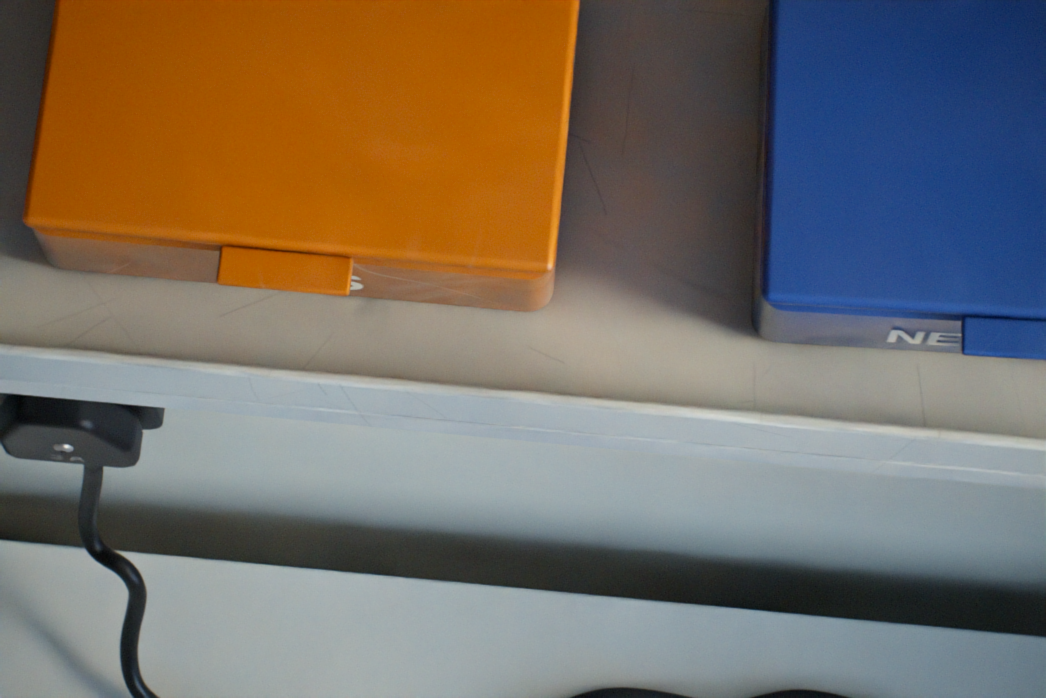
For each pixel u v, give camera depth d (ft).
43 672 3.236
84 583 3.267
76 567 3.272
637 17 1.560
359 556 3.486
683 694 3.238
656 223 1.525
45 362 1.458
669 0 1.563
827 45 1.478
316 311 1.508
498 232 1.445
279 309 1.508
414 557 3.466
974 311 1.439
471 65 1.472
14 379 1.491
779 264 1.442
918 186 1.455
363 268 1.461
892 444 1.458
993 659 3.255
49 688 3.231
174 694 3.231
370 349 1.502
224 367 1.450
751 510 3.127
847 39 1.479
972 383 1.501
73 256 1.485
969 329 1.439
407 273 1.462
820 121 1.465
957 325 1.457
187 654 3.245
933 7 1.485
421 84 1.468
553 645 3.253
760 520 3.163
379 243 1.443
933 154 1.461
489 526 3.295
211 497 3.286
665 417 1.450
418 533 3.355
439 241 1.443
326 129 1.460
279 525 3.379
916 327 1.464
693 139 1.539
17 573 3.270
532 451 2.989
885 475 2.954
